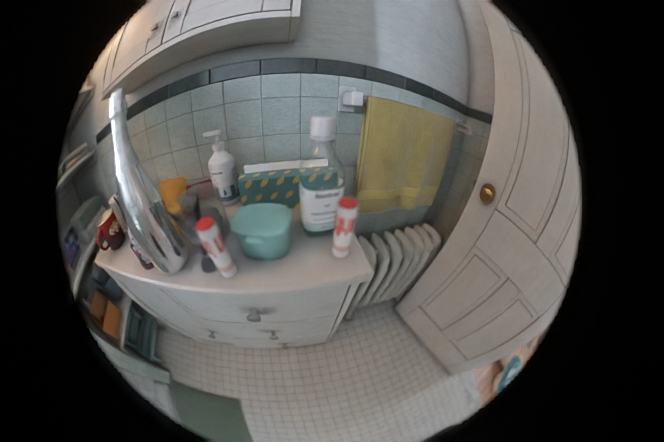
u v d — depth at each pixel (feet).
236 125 1.318
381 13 0.832
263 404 1.077
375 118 1.273
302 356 2.094
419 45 1.068
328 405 1.186
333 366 1.924
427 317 2.012
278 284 0.754
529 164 0.554
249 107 1.259
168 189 1.035
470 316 1.223
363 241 2.031
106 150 0.754
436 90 1.395
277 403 1.155
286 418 0.862
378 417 0.783
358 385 1.533
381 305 3.009
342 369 1.862
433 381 1.163
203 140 1.299
